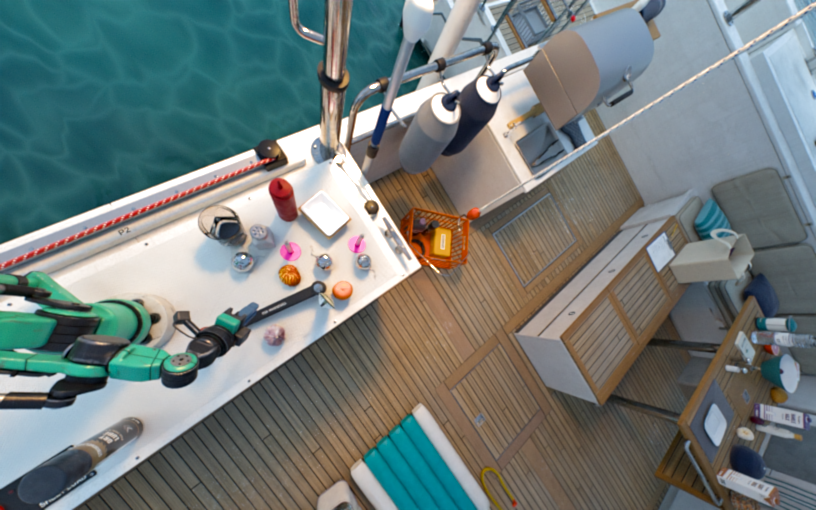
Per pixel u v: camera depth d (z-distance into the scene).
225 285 0.689
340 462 1.499
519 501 1.868
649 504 2.310
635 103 2.424
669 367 2.621
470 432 1.798
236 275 0.700
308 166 0.841
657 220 2.324
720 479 1.475
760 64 1.902
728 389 1.627
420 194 1.872
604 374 1.690
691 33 1.974
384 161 1.533
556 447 2.033
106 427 0.582
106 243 0.630
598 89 1.027
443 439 1.636
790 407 2.394
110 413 0.587
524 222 2.179
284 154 0.759
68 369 0.331
